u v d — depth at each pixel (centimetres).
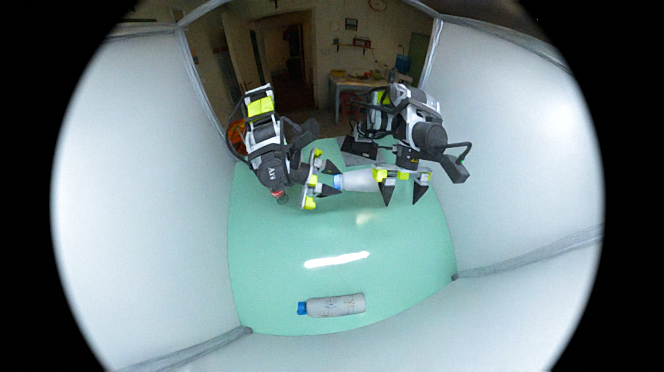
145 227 10.7
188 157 30.3
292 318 40.3
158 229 15.6
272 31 198.5
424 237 52.5
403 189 62.1
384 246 51.8
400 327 28.4
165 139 16.8
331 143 73.6
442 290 39.4
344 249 51.8
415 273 46.4
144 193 11.1
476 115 21.6
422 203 59.1
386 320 37.5
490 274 20.3
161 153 16.4
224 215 53.9
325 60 136.1
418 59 97.8
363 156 66.7
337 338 32.6
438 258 47.9
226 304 35.2
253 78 114.0
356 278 47.2
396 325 30.8
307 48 177.3
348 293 44.9
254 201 59.9
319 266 49.2
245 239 52.8
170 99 12.3
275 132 27.1
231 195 61.3
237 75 74.9
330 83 173.2
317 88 184.8
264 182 24.5
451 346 7.9
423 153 19.8
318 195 34.8
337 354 22.4
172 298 12.4
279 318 39.9
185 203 29.2
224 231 51.5
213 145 46.3
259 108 27.5
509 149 11.9
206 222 39.9
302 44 170.3
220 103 88.8
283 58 356.2
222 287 37.8
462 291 27.0
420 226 54.6
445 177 51.7
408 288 44.0
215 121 42.0
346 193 61.1
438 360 6.6
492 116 14.1
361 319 40.1
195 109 27.9
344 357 20.3
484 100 13.9
